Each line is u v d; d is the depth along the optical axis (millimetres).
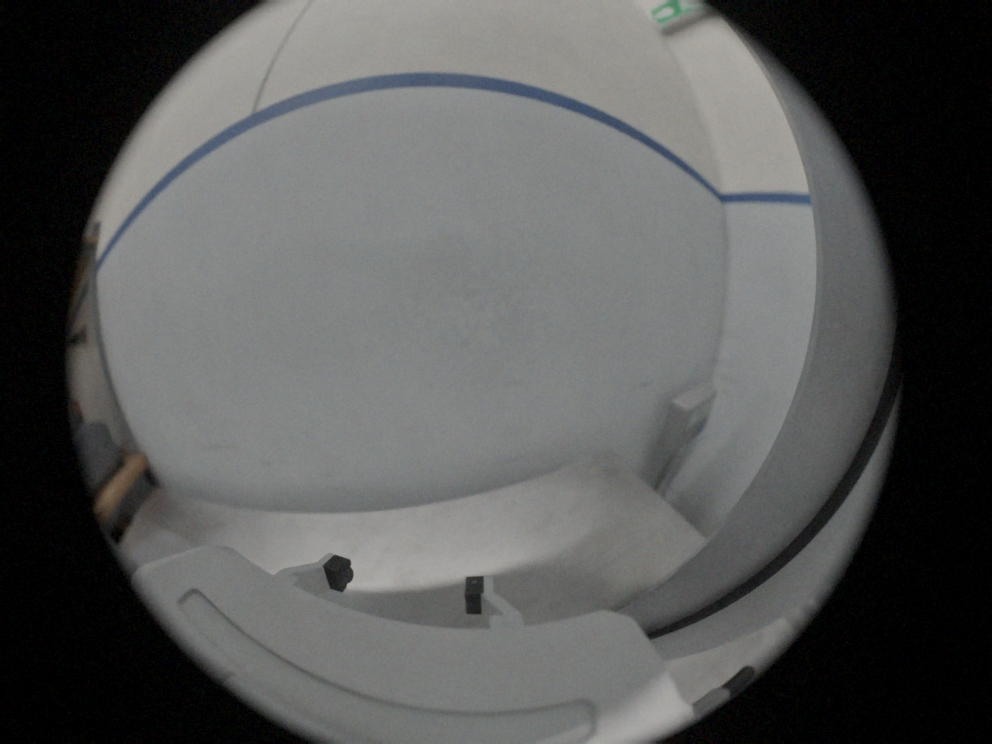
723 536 55
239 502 283
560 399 406
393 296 280
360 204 229
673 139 295
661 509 255
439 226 267
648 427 545
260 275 212
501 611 61
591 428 460
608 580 179
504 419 385
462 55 163
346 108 164
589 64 194
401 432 341
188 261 146
